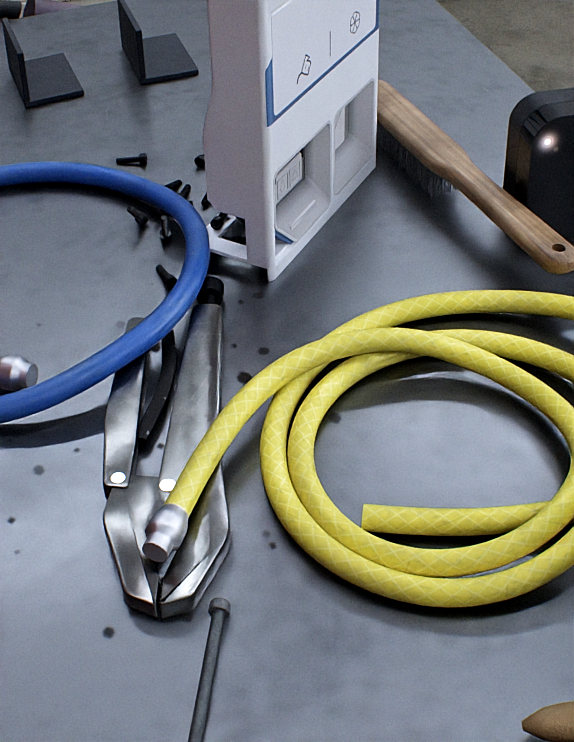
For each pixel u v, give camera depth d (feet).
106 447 2.017
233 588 1.838
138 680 1.707
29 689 1.693
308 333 2.311
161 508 1.839
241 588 1.838
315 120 2.386
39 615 1.800
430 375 2.210
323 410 2.097
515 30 9.903
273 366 2.101
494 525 1.877
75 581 1.852
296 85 2.255
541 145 2.363
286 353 2.267
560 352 2.171
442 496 1.977
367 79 2.570
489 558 1.789
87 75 3.186
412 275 2.449
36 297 2.419
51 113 3.024
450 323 2.327
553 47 9.647
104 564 1.878
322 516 1.892
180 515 1.829
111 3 3.571
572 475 1.878
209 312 2.294
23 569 1.871
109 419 2.069
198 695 1.661
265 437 2.032
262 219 2.345
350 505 1.967
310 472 1.964
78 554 1.895
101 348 2.289
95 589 1.839
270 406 2.096
